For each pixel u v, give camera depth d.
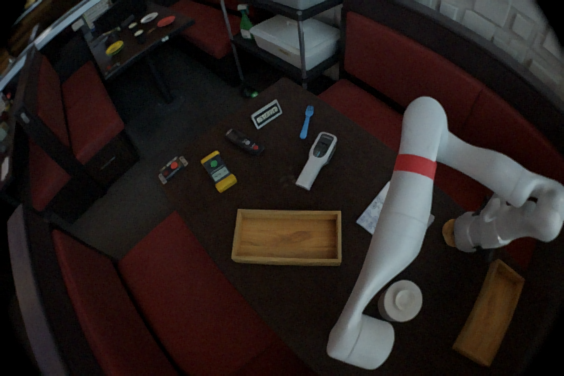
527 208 0.368
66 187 1.583
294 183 0.915
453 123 1.075
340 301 0.715
